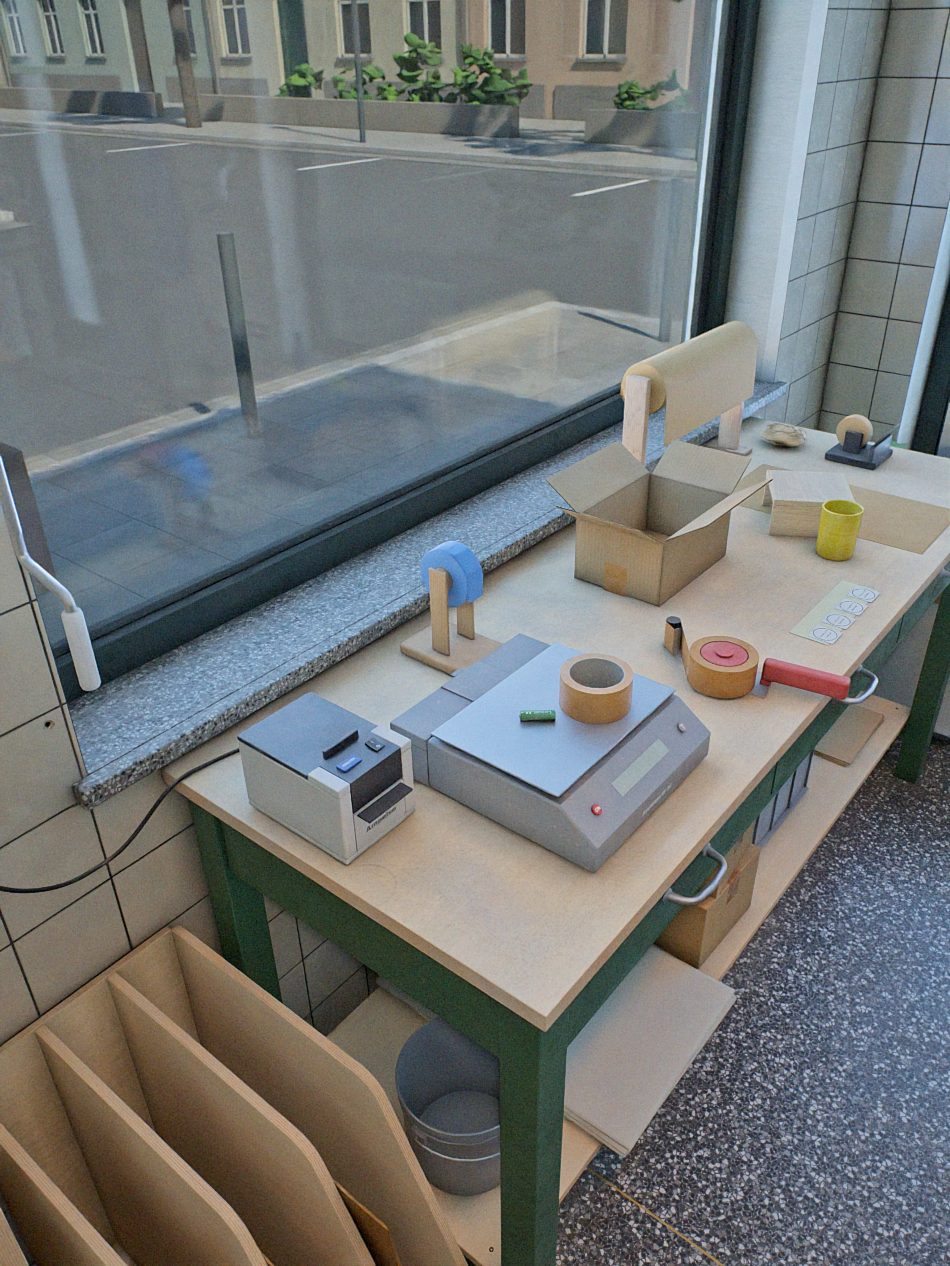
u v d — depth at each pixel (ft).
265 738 4.182
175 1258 4.652
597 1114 5.520
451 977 3.934
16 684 3.931
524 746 4.225
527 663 4.778
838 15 7.656
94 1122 4.514
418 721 4.454
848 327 9.664
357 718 4.296
